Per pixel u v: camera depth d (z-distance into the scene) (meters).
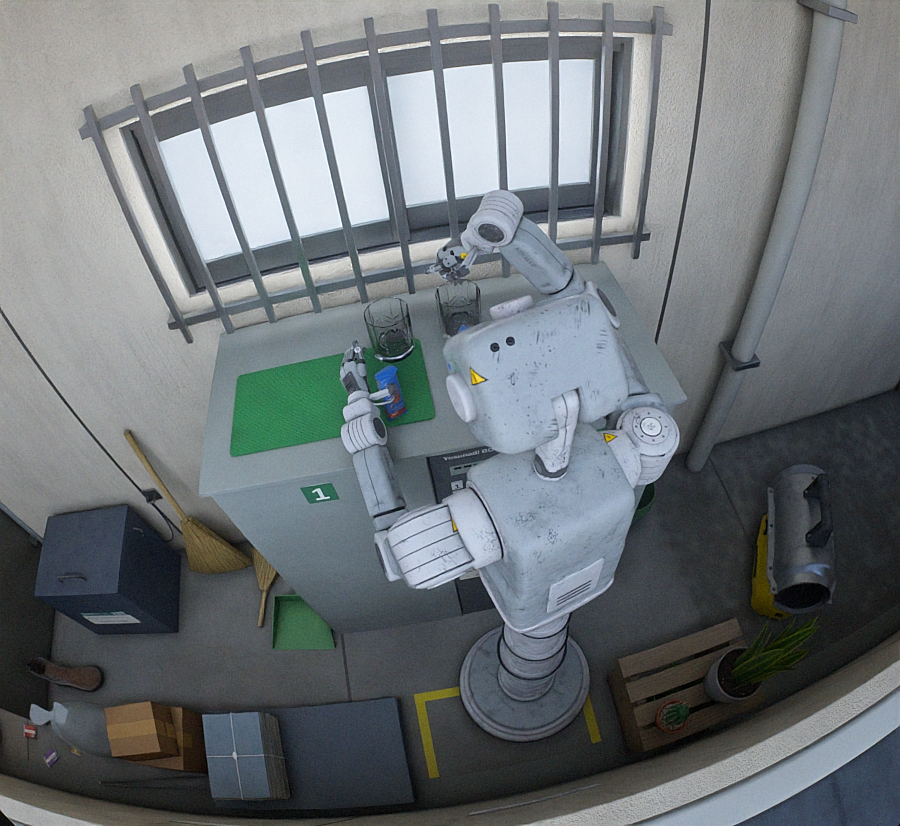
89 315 1.069
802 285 1.444
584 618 1.672
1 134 0.679
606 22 0.761
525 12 0.785
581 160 1.121
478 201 1.154
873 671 0.609
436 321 1.143
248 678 1.592
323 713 1.460
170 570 1.786
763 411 1.959
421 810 1.235
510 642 1.020
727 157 1.073
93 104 0.723
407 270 1.114
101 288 1.027
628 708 1.311
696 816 0.394
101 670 1.575
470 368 0.472
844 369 1.872
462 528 0.596
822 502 1.376
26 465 1.393
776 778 0.401
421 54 0.840
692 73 0.904
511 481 0.590
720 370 1.689
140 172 0.870
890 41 0.797
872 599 1.510
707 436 1.815
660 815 0.411
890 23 0.755
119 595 1.406
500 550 0.601
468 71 0.927
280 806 1.245
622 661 1.299
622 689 1.357
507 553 0.595
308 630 1.707
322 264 1.135
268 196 1.014
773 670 0.924
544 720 1.335
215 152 0.825
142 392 1.287
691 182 1.119
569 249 1.164
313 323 1.175
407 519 0.598
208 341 1.217
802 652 0.904
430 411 0.983
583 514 0.568
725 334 1.553
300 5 0.708
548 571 0.595
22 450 1.339
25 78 0.621
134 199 0.900
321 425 0.982
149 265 0.959
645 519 1.885
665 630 1.605
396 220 1.019
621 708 1.385
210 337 1.209
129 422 1.358
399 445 0.945
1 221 0.815
